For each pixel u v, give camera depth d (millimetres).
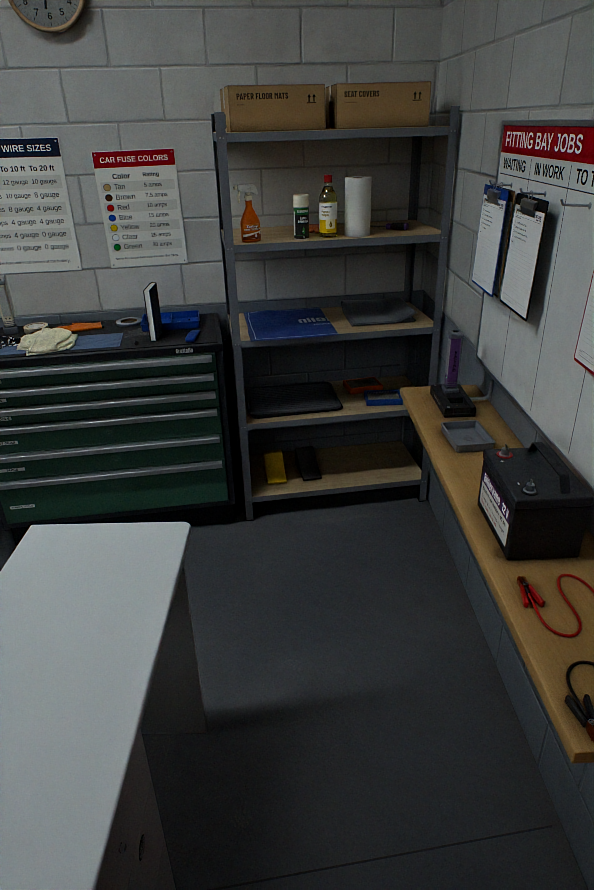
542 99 1704
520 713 2055
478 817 1790
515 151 1868
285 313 3064
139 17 2483
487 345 2191
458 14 2431
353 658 2329
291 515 3185
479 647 2362
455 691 2184
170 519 3084
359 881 1647
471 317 2416
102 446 2754
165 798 1864
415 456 3567
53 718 1140
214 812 1822
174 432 2785
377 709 2126
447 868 1670
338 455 3453
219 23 2534
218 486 2953
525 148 1792
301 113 2401
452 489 1715
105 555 1569
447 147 2658
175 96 2629
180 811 1827
